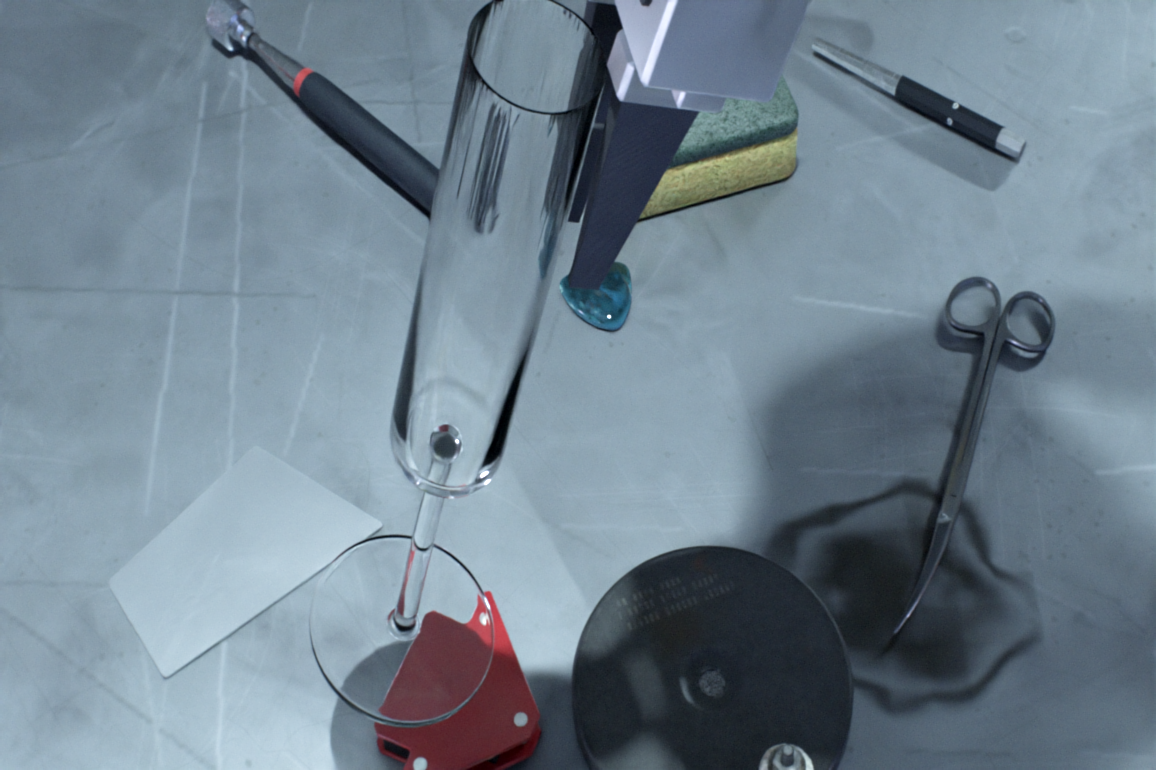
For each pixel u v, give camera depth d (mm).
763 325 867
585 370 856
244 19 966
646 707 748
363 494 821
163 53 977
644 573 783
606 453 830
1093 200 905
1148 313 866
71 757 754
